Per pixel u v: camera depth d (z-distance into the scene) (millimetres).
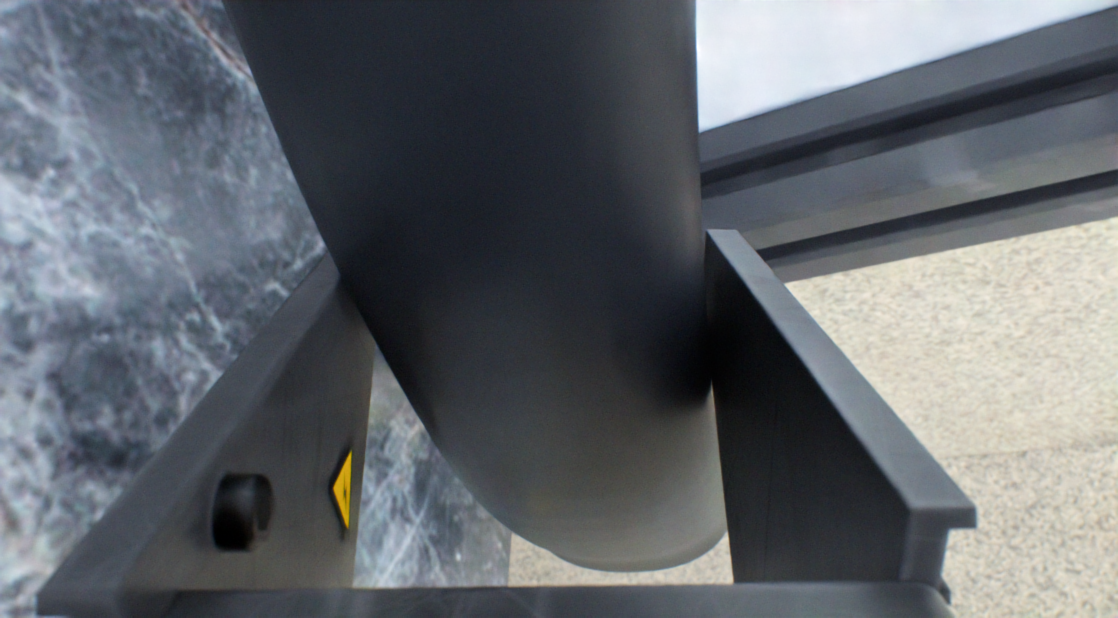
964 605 781
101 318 134
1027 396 676
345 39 75
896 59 174
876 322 570
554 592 56
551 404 103
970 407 706
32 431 122
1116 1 157
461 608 54
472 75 75
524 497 125
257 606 55
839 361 78
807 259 191
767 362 90
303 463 85
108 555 51
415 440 192
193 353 147
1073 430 742
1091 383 643
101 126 140
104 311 134
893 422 67
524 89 76
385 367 188
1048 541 765
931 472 60
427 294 92
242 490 63
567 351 96
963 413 720
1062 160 153
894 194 166
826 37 169
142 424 136
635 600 55
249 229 162
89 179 136
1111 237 457
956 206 176
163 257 145
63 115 134
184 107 155
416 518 188
